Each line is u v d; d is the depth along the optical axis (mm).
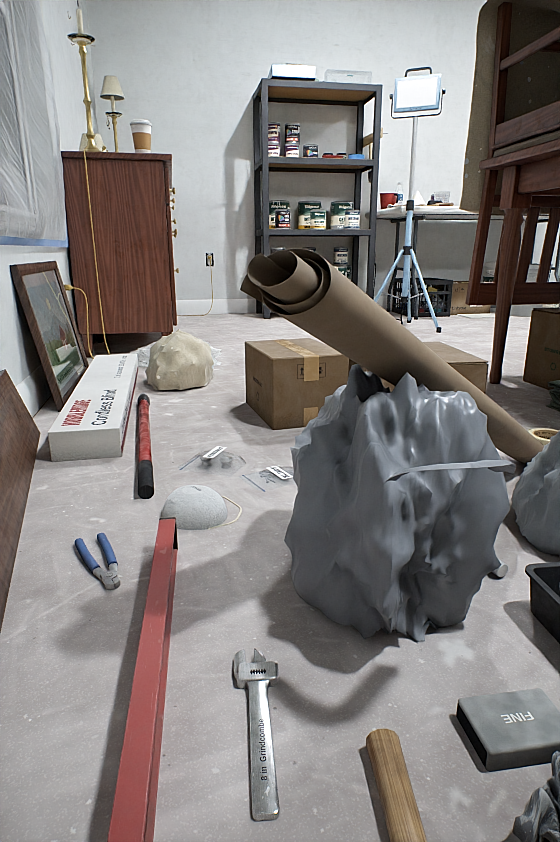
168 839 458
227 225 4042
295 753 535
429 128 4112
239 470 1222
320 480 727
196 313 4168
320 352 1516
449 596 691
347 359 1500
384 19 3845
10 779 510
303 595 716
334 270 539
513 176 1777
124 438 1391
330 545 692
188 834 462
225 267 4125
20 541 927
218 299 4179
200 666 648
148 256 2420
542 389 1919
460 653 667
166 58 3667
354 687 616
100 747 543
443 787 502
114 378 1773
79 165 2269
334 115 3963
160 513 1024
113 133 3735
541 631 705
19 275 1539
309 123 3947
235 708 588
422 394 686
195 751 538
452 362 1534
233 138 3882
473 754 534
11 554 856
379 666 647
